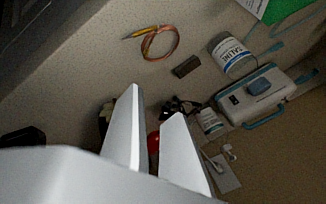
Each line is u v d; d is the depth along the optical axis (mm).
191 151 85
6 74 299
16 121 251
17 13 400
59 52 185
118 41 205
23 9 375
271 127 586
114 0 163
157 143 552
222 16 241
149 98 361
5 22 402
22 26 337
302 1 162
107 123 272
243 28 286
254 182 562
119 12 175
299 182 511
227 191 585
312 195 490
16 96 212
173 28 213
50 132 315
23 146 254
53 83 219
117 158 61
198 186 72
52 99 243
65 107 270
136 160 54
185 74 315
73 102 268
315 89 561
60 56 190
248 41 329
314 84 551
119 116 85
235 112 455
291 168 529
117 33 195
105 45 202
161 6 188
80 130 356
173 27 215
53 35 196
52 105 254
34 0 365
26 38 307
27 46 293
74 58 200
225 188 590
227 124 637
